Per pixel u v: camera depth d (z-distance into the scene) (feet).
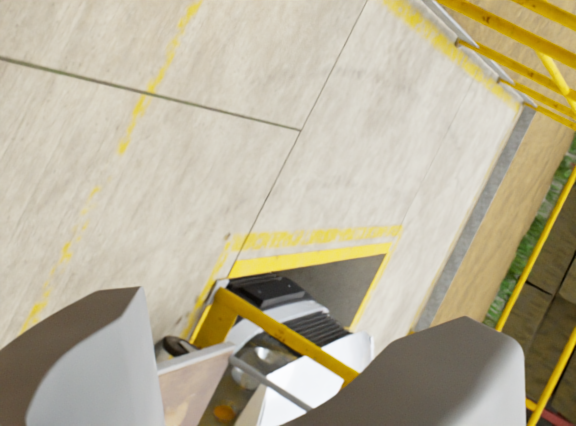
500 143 24.364
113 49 6.920
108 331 0.723
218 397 12.302
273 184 11.087
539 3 10.529
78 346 0.689
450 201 21.644
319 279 18.239
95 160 7.361
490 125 21.973
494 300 63.191
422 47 14.142
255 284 14.496
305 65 10.359
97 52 6.755
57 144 6.806
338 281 18.158
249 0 8.510
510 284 62.658
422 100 15.488
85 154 7.196
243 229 10.838
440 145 18.158
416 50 13.929
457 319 0.739
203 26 7.967
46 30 6.136
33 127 6.463
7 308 7.143
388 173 15.578
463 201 23.196
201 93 8.462
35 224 6.995
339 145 12.642
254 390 12.427
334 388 13.973
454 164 20.184
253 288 14.233
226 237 10.459
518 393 0.705
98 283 8.275
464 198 23.137
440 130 17.602
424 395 0.619
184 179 8.912
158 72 7.635
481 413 0.621
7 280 6.981
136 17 7.008
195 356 9.449
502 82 20.401
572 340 23.647
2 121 6.136
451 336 0.709
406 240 19.178
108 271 8.345
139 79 7.422
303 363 13.000
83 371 0.696
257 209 10.961
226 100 8.979
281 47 9.582
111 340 0.727
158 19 7.291
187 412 9.819
